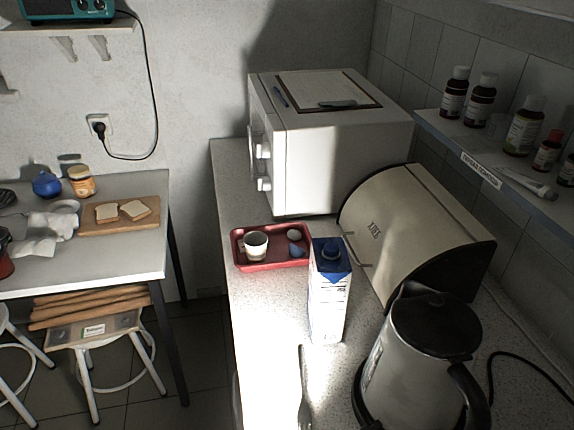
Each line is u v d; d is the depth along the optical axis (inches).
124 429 57.49
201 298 77.91
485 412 17.60
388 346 21.28
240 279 35.05
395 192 35.66
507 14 30.47
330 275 25.23
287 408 25.62
